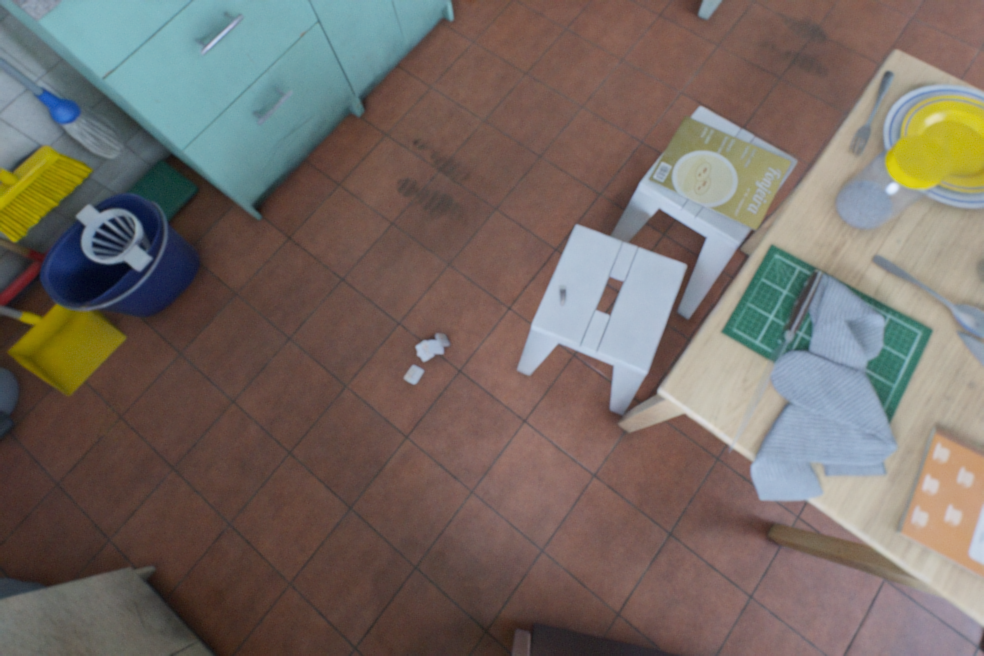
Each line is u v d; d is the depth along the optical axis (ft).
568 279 3.804
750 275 2.748
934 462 2.404
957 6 6.108
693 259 5.359
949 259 2.716
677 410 3.118
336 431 5.036
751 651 4.317
